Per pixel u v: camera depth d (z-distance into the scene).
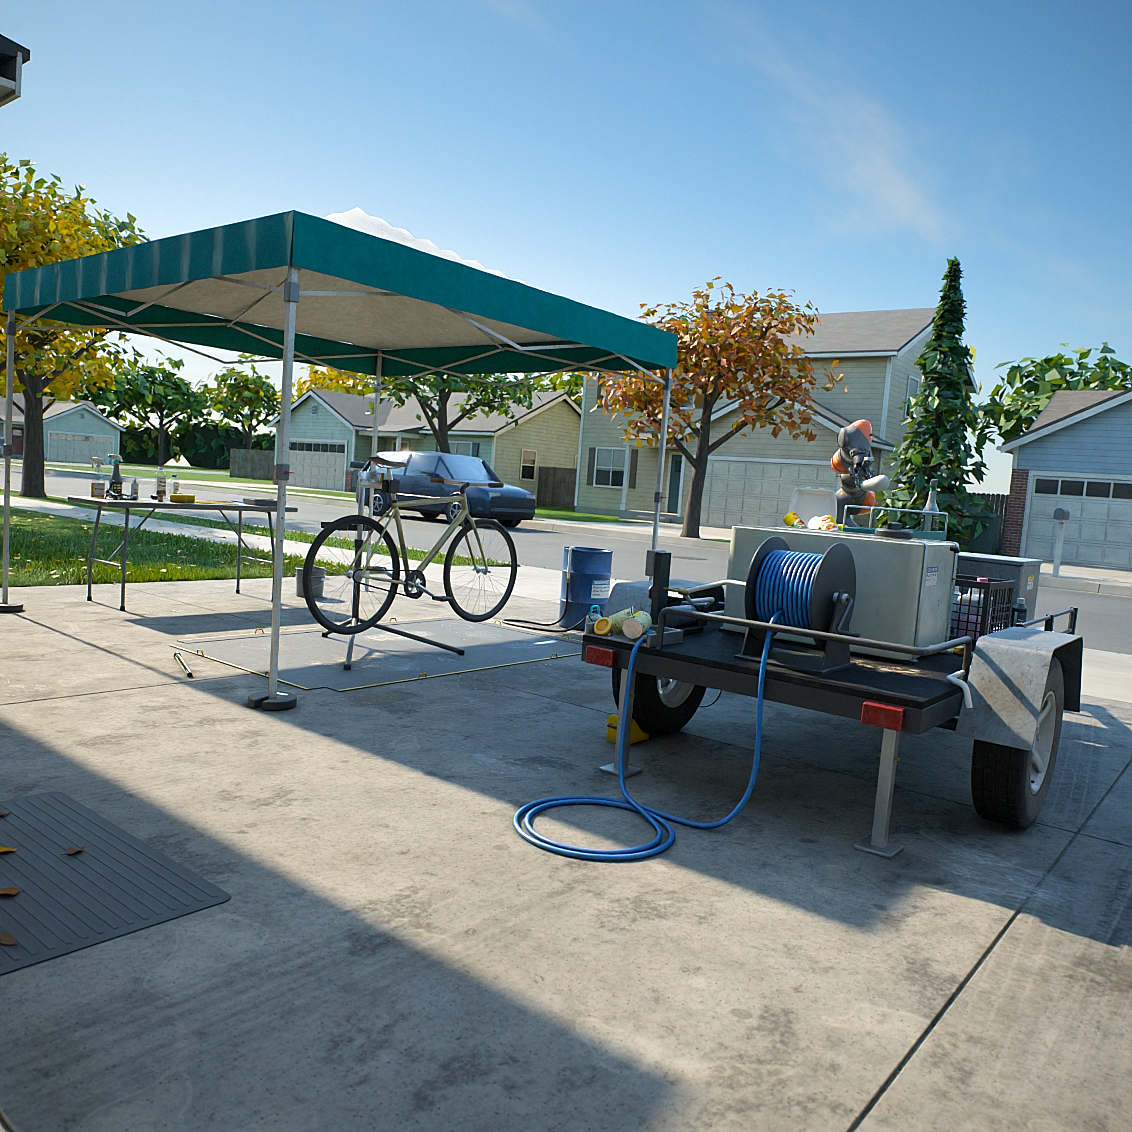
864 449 4.642
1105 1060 1.834
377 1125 1.509
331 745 3.593
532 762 3.570
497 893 2.409
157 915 2.142
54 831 2.566
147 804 2.834
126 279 4.785
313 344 7.618
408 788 3.167
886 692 2.785
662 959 2.128
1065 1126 1.623
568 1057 1.732
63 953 1.944
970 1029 1.919
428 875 2.487
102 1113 1.482
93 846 2.490
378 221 5.882
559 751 3.746
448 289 4.605
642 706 3.925
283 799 2.970
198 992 1.850
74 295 5.173
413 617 6.978
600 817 3.026
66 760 3.176
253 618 6.393
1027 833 3.159
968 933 2.367
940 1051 1.833
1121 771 4.053
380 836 2.729
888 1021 1.931
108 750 3.320
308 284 6.602
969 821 3.244
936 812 3.318
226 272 4.195
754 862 2.741
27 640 5.096
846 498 5.391
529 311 5.088
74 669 4.507
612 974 2.045
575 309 5.390
